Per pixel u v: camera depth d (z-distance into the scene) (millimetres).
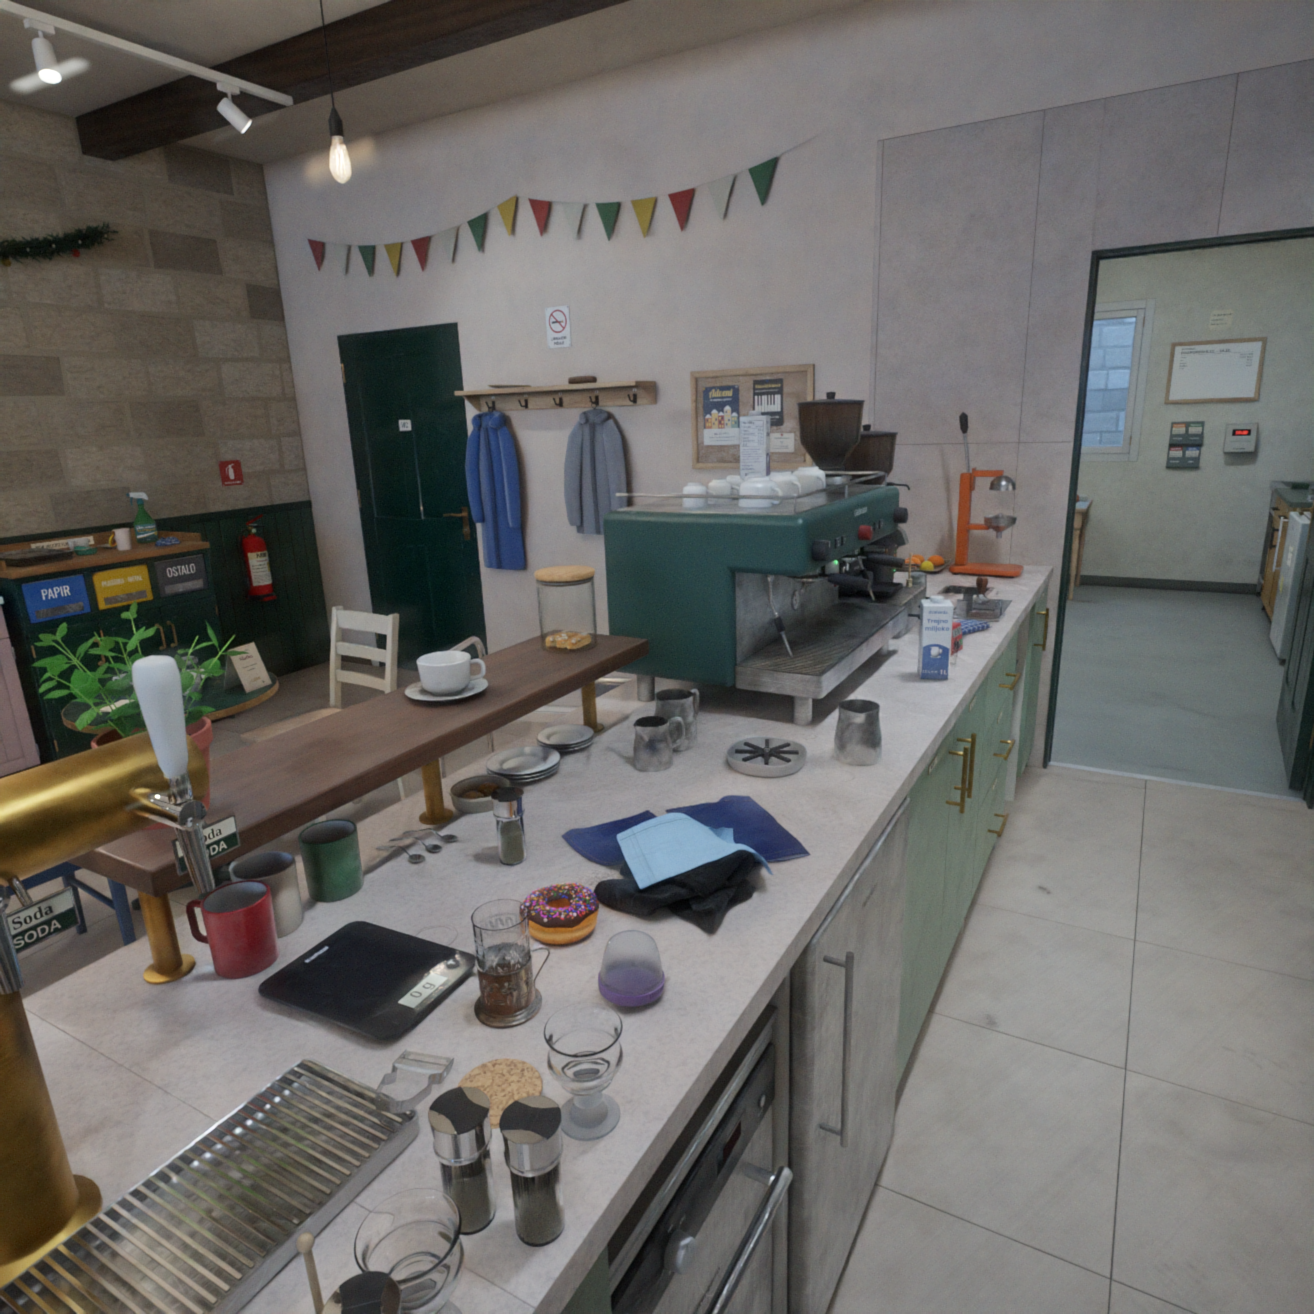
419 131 4607
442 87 4129
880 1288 1605
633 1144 828
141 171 4630
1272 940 2577
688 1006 1018
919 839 1853
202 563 4631
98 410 4571
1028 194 3318
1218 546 7005
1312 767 3381
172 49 3609
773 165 3726
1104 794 3567
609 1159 812
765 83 3686
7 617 3981
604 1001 1032
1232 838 3176
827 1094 1367
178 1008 1048
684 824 1307
